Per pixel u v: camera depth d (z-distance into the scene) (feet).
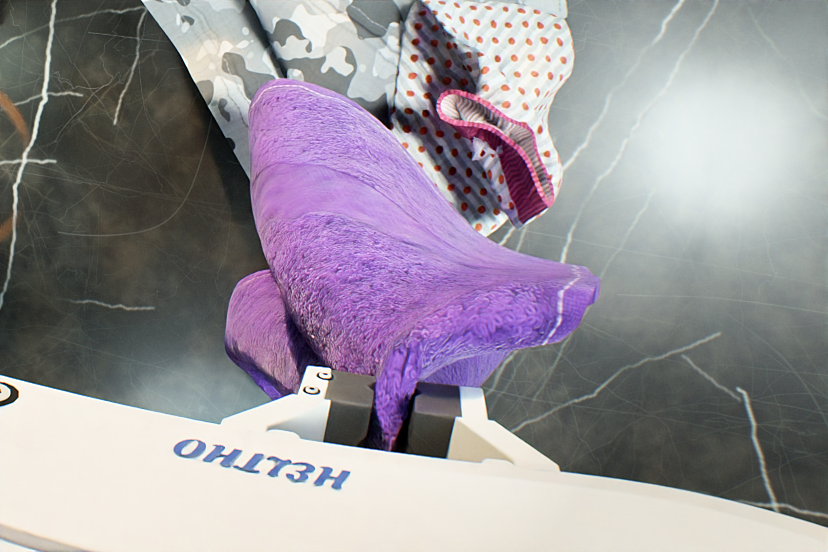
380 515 0.294
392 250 0.655
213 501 0.308
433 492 0.308
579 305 0.447
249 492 0.315
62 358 1.465
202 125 1.383
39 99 1.496
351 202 0.749
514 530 0.276
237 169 1.359
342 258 0.650
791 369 1.013
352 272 0.626
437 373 0.677
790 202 1.021
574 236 1.149
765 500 1.021
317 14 1.245
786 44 1.028
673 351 1.076
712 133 1.067
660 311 1.088
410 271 0.615
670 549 0.260
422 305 0.543
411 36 1.199
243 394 1.341
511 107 1.017
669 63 1.096
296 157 0.869
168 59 1.409
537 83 1.081
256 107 1.084
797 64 1.022
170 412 1.387
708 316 1.058
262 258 1.339
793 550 0.265
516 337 0.457
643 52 1.113
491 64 1.026
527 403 1.162
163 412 1.392
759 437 1.025
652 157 1.103
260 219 0.826
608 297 1.122
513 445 0.390
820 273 1.004
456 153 1.199
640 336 1.098
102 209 1.445
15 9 1.521
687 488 1.057
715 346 1.052
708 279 1.061
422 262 0.636
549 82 1.082
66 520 0.291
